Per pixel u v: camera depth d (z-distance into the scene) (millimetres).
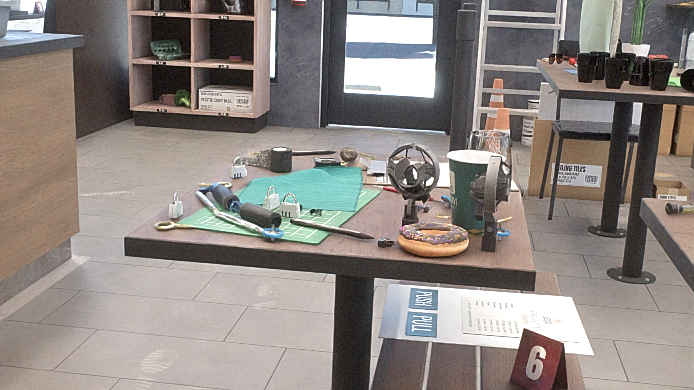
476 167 1314
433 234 1302
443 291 1880
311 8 6254
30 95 2890
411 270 1235
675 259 1208
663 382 2506
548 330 1687
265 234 1282
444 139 6225
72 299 2954
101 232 3715
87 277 3169
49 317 2795
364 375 1676
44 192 3036
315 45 6314
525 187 4850
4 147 2751
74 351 2555
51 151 3065
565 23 6018
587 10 3506
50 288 3047
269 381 2416
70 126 3197
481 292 1883
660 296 3209
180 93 6247
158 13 6009
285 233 1325
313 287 3159
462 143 3275
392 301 1810
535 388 1432
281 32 6329
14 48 2710
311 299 3041
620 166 3917
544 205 4470
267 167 1783
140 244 1288
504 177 1281
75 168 3263
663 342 2791
